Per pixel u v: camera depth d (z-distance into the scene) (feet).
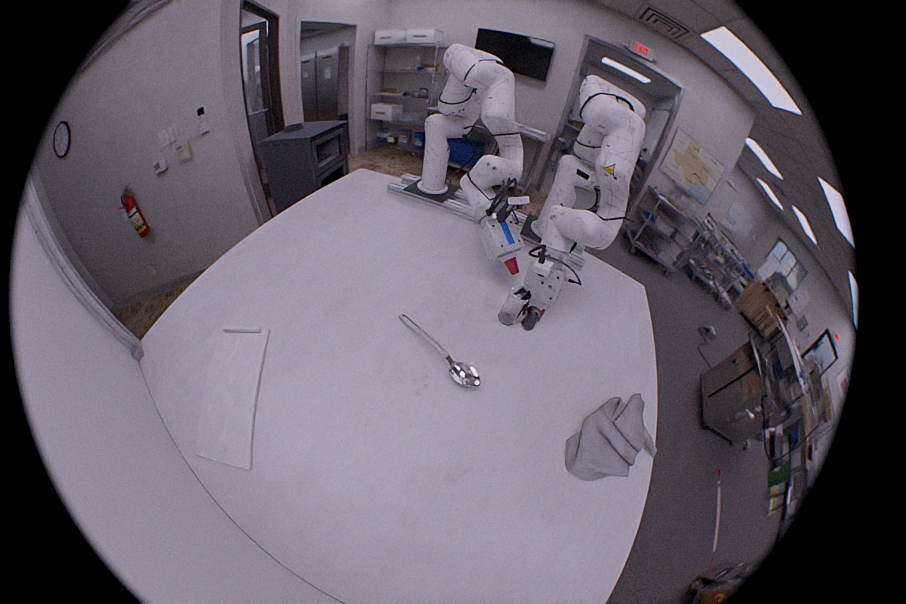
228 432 1.101
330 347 1.693
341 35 10.453
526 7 4.245
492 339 1.903
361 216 2.768
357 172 3.601
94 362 0.442
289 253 2.258
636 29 2.724
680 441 3.372
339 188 3.199
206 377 1.320
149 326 3.650
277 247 2.299
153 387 1.080
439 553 0.893
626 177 1.139
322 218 2.685
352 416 1.407
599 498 1.091
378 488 1.138
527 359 1.816
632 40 3.193
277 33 3.220
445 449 1.344
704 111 3.280
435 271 2.307
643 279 7.288
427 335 1.788
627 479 1.155
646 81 8.161
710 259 7.087
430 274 2.274
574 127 15.496
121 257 2.813
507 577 0.762
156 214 2.992
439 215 2.942
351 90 8.219
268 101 4.933
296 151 3.983
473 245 2.632
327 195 3.049
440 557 0.874
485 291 2.220
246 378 1.377
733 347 5.679
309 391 1.460
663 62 3.112
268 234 2.425
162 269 3.982
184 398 1.152
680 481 2.656
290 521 0.877
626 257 8.025
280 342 1.647
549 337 1.971
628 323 2.191
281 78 4.739
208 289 1.830
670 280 7.747
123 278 3.171
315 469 1.142
